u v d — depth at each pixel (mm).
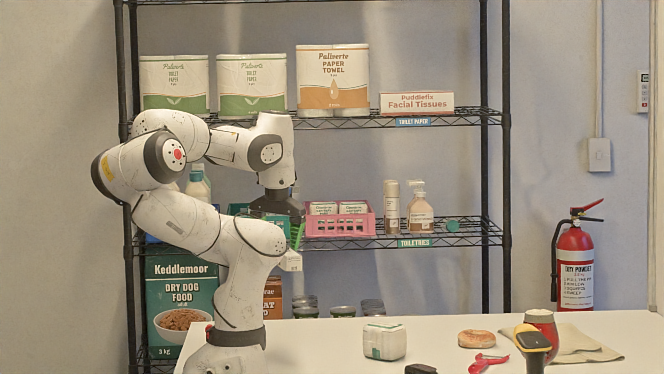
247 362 2859
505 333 3331
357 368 3061
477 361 3017
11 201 4420
